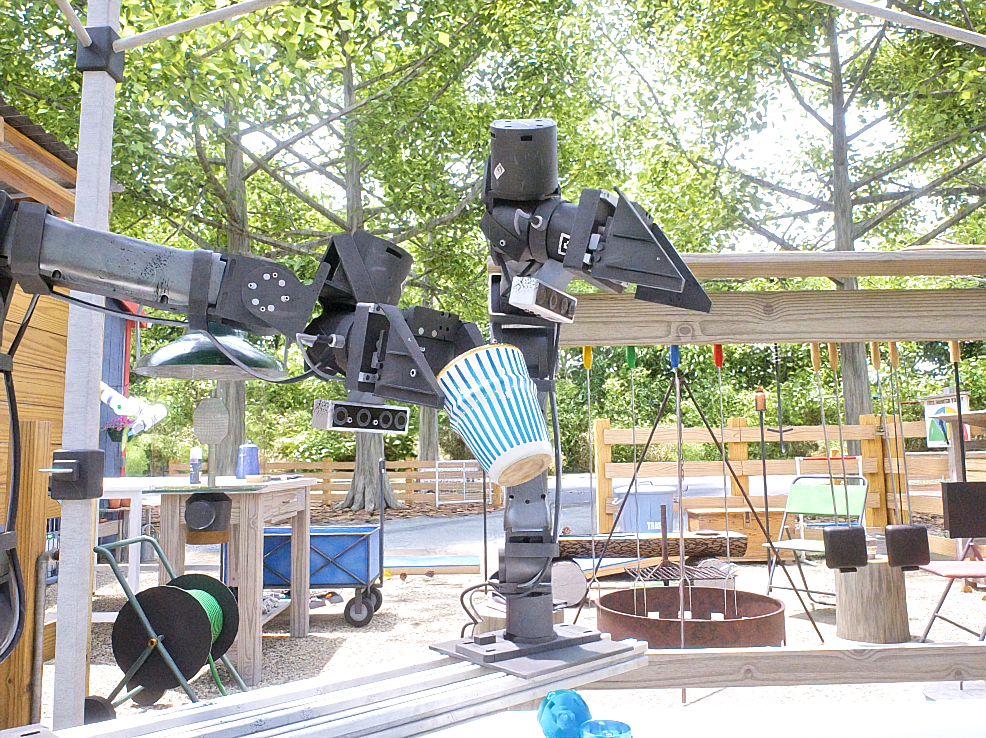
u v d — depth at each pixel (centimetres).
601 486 739.8
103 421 810.3
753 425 4155.4
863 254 196.8
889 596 402.3
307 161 1494.1
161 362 69.4
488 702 83.6
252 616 348.5
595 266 64.6
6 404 268.7
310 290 67.6
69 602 90.2
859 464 703.9
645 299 71.6
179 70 929.6
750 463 740.0
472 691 82.3
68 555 90.9
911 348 3942.6
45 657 288.9
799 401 3906.0
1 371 65.7
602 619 376.4
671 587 431.4
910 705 82.9
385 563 682.5
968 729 75.2
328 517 1258.6
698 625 341.8
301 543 443.6
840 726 77.2
